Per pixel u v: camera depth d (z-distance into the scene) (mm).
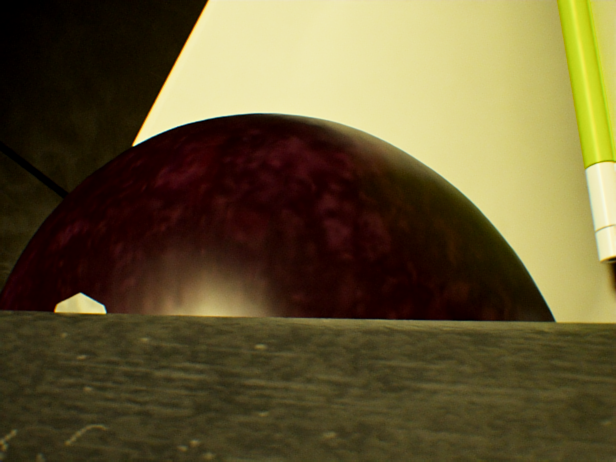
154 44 1207
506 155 279
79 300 56
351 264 125
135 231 128
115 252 128
